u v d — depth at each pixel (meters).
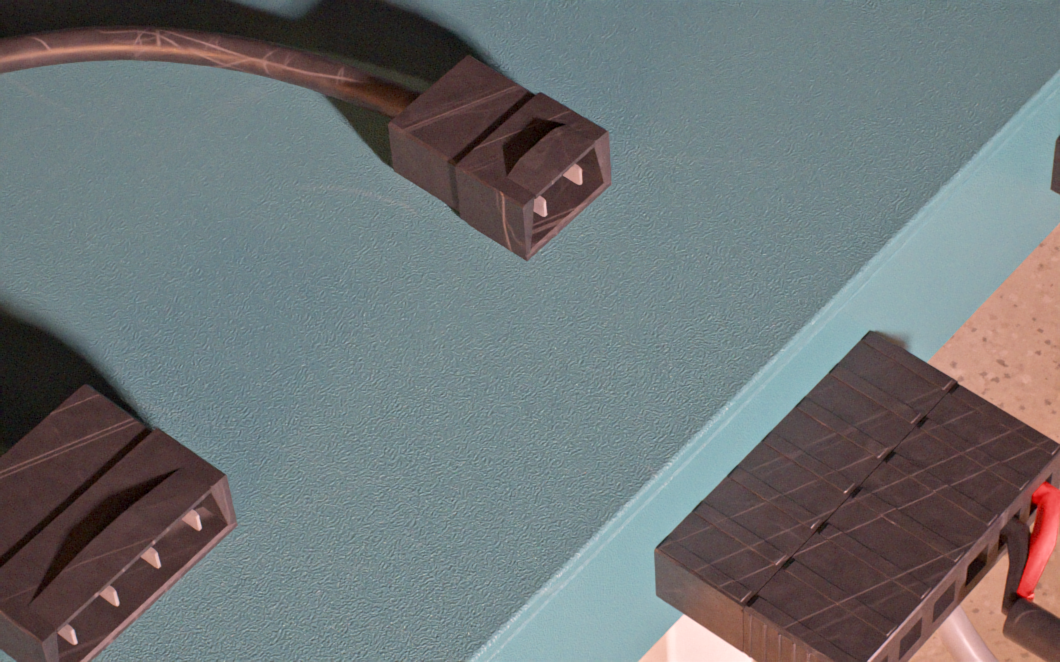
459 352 0.558
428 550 0.531
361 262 0.573
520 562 0.528
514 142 0.569
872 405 0.570
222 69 0.606
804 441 0.565
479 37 0.608
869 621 0.539
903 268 0.579
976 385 1.582
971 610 1.495
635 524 0.540
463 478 0.540
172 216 0.583
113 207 0.585
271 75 0.597
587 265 0.569
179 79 0.605
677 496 0.549
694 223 0.574
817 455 0.563
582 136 0.569
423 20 0.612
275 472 0.543
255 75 0.605
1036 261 1.632
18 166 0.593
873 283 0.571
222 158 0.591
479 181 0.564
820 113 0.590
